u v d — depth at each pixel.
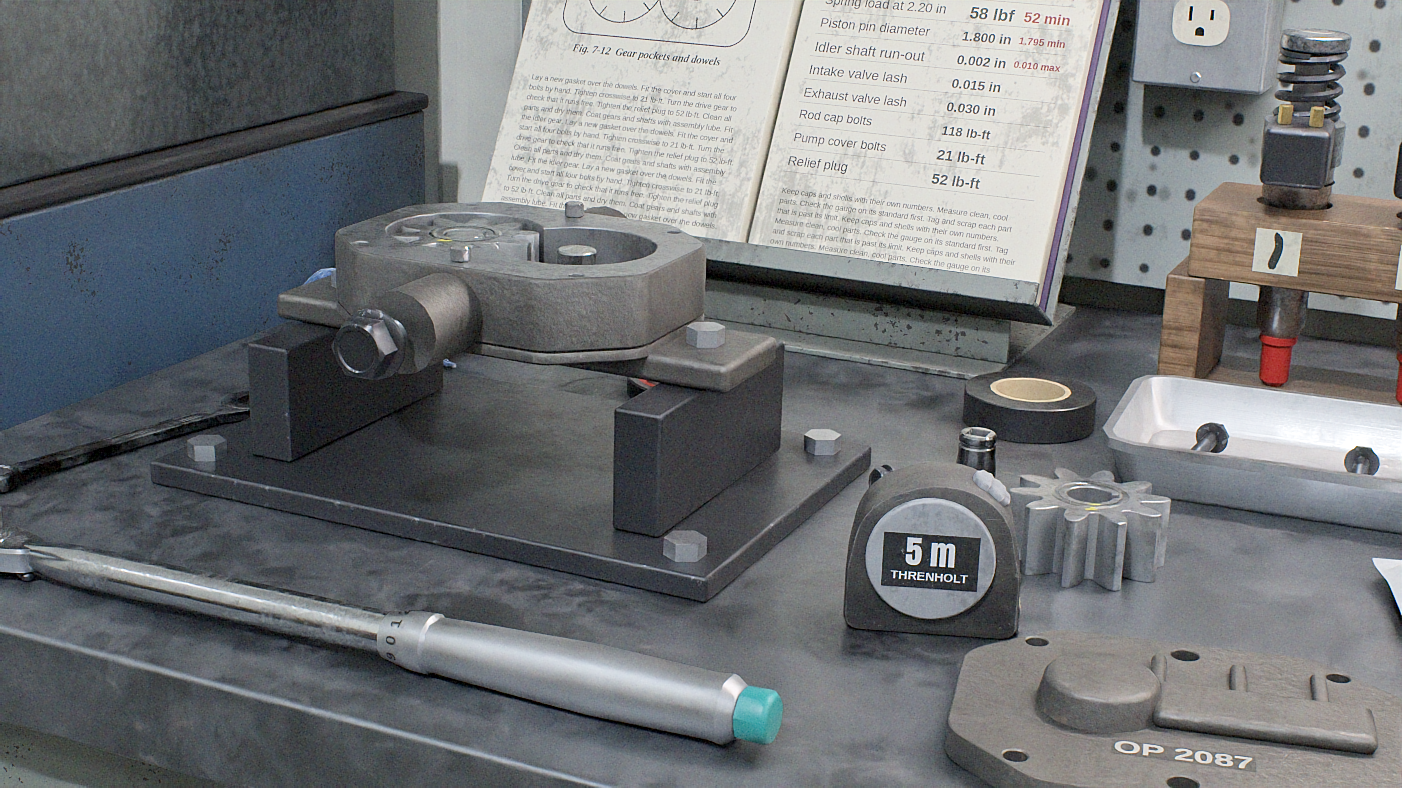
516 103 1.349
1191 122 1.281
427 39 1.573
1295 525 0.971
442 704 0.765
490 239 0.973
